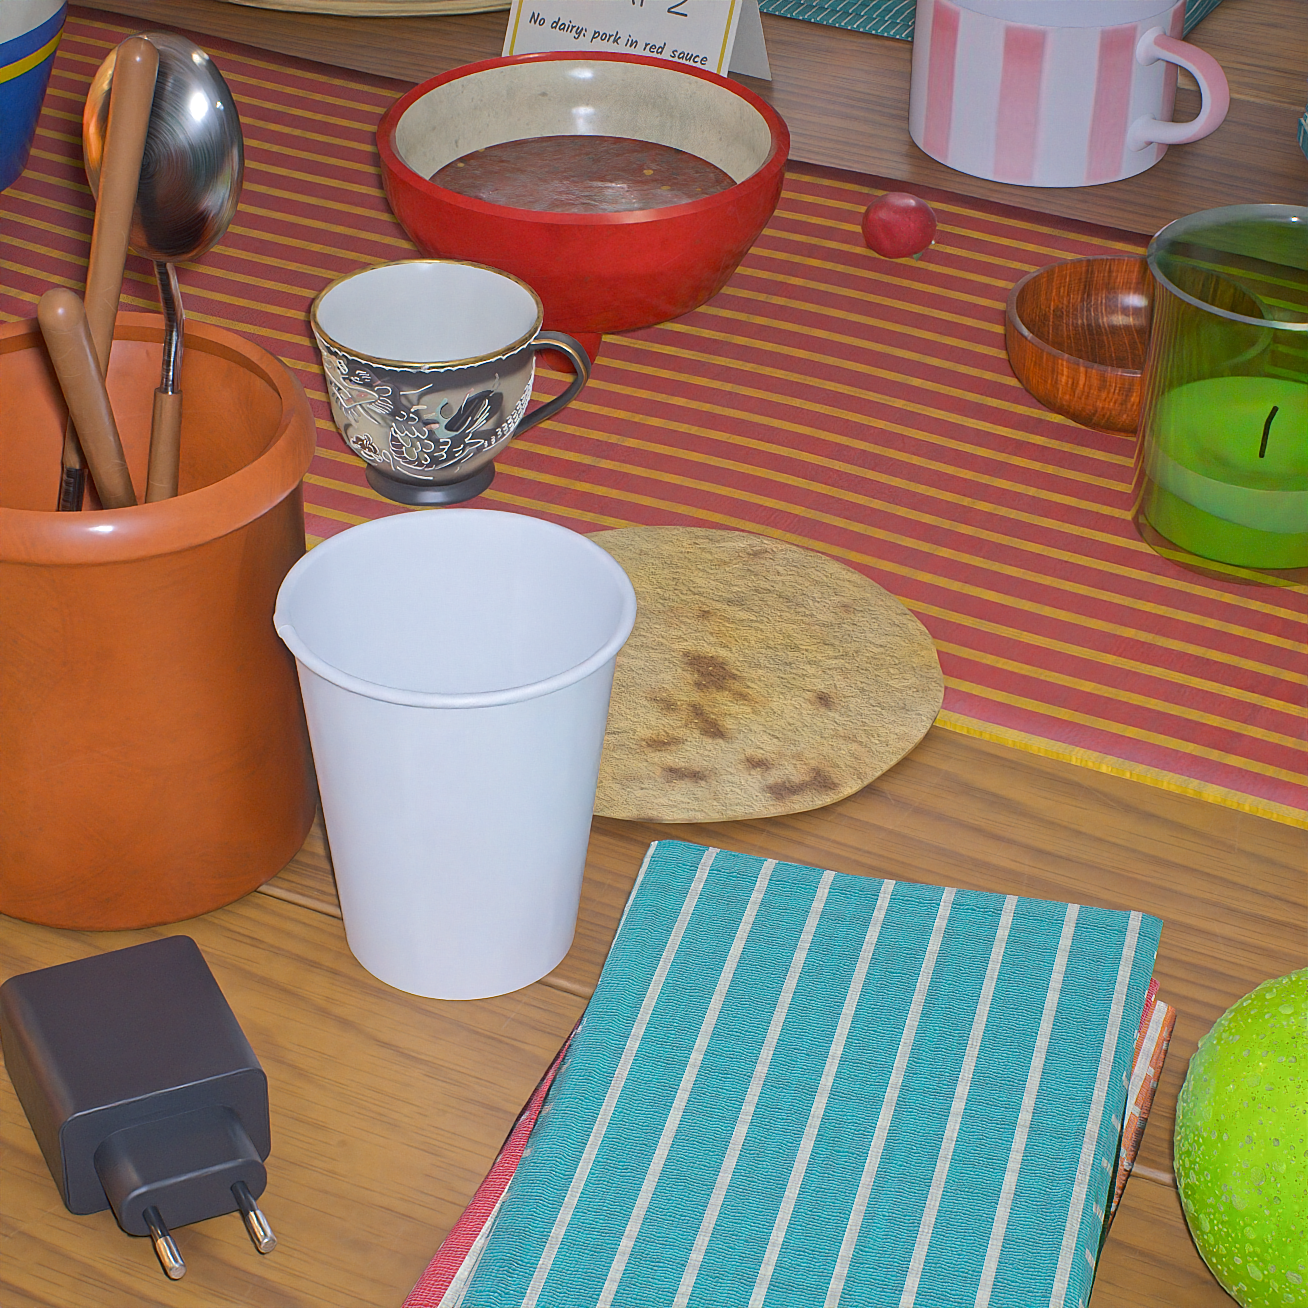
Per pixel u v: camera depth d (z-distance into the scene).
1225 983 0.751
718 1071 0.675
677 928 0.715
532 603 0.748
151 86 0.719
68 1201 0.673
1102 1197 0.648
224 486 0.704
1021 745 0.828
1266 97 1.184
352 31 1.219
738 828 0.798
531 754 0.697
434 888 0.717
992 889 0.779
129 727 0.723
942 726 0.836
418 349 0.941
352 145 1.127
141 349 0.773
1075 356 0.988
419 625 0.753
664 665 0.847
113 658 0.713
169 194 0.733
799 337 1.014
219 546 0.711
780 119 1.001
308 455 0.729
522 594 0.748
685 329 1.017
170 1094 0.670
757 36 1.172
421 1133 0.702
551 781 0.707
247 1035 0.728
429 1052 0.724
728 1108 0.665
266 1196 0.684
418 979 0.737
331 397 0.909
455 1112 0.708
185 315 1.017
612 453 0.949
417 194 0.958
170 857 0.746
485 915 0.723
